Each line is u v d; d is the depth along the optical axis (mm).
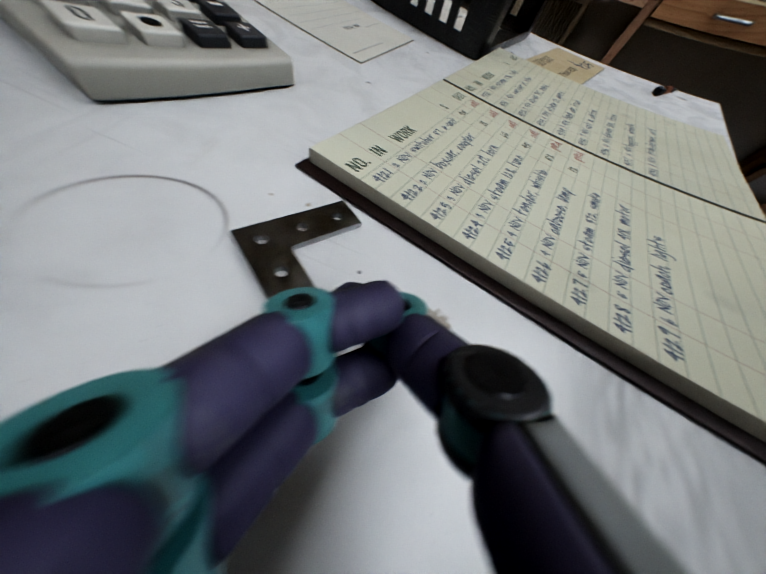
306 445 53
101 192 120
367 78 260
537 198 185
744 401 124
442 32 373
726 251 194
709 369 130
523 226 162
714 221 217
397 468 88
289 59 199
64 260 102
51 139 130
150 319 96
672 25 1173
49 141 129
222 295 106
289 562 73
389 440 92
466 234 146
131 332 93
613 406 121
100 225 112
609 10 1648
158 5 177
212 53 172
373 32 331
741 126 1653
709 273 175
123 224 114
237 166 149
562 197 193
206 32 170
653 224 197
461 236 144
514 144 226
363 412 95
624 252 170
